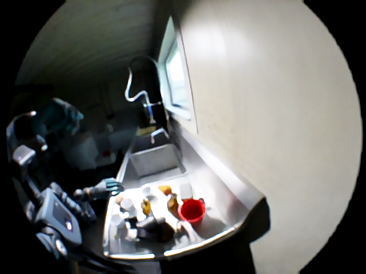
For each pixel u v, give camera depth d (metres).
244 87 0.200
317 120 0.068
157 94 2.190
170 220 0.394
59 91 1.184
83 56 0.787
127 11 0.445
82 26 0.302
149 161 1.149
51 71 0.491
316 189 0.064
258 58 0.135
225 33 0.172
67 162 2.370
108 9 0.299
